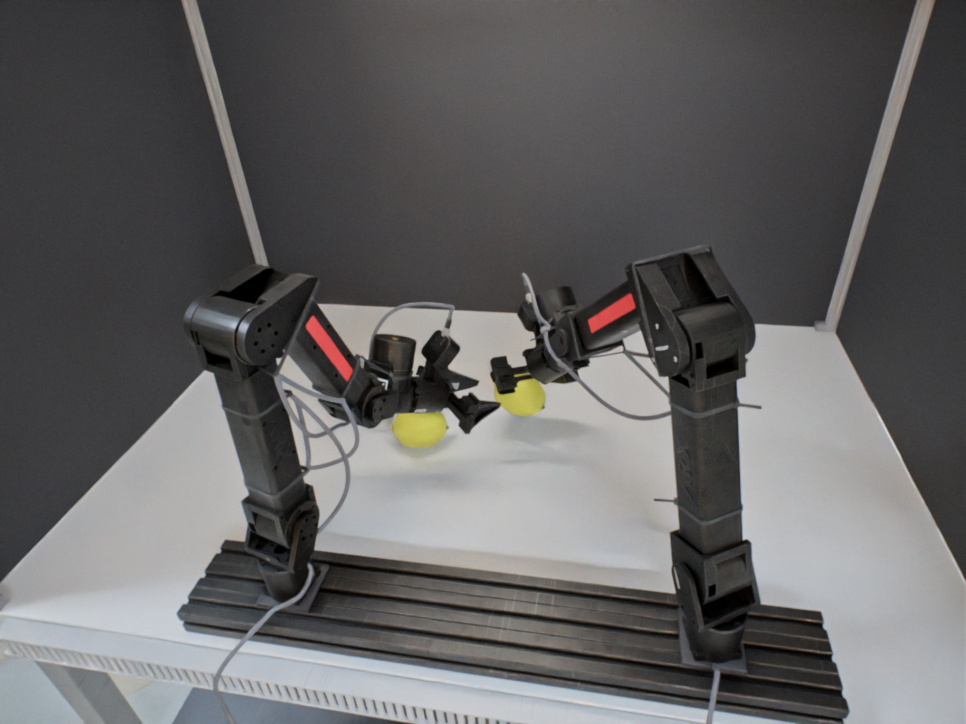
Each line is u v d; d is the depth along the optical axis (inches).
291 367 51.95
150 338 45.68
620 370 49.27
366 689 29.23
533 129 48.21
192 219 49.51
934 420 36.07
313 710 50.20
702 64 43.72
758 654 27.94
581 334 31.27
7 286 34.58
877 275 44.78
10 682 63.20
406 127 49.88
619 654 28.26
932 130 38.23
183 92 47.66
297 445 43.71
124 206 42.53
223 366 24.97
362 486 40.07
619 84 45.37
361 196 53.89
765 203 48.19
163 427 46.14
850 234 48.17
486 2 43.97
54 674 37.67
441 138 49.87
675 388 24.24
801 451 40.74
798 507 36.86
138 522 38.47
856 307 48.19
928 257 37.81
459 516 37.58
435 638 29.65
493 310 57.88
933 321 36.81
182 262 48.64
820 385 46.42
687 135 46.47
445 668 29.50
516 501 38.35
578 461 40.99
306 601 31.10
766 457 40.44
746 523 36.07
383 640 29.40
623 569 33.88
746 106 44.69
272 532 29.23
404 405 35.96
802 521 35.99
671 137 46.74
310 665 30.35
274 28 47.49
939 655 29.12
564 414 45.08
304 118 50.96
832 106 43.73
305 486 29.80
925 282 37.99
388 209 54.12
